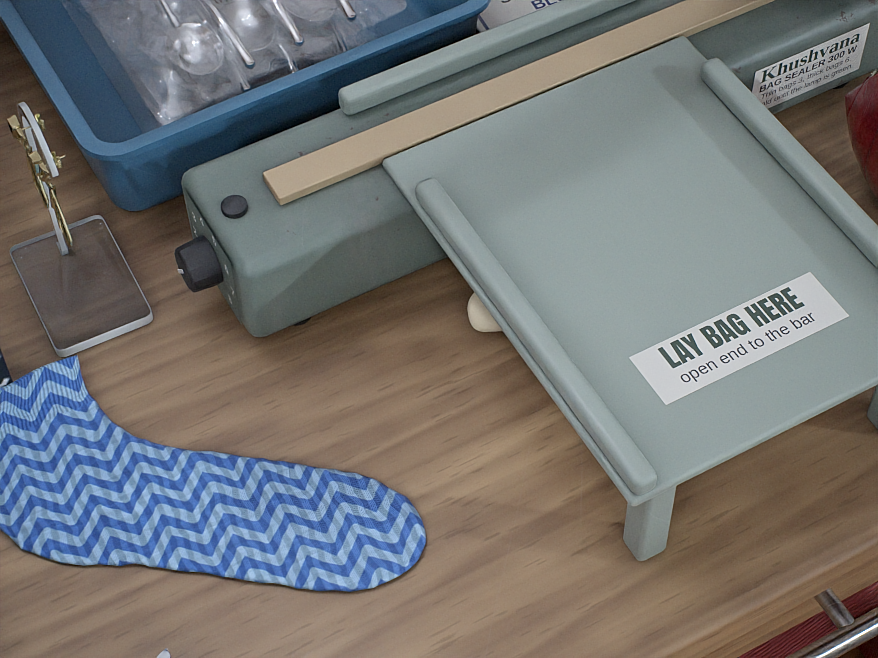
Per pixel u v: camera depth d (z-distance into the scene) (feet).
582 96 2.831
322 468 2.657
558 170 2.731
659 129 2.782
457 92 2.870
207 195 2.740
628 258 2.617
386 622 2.502
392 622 2.502
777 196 2.689
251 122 2.954
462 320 2.840
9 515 2.608
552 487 2.638
